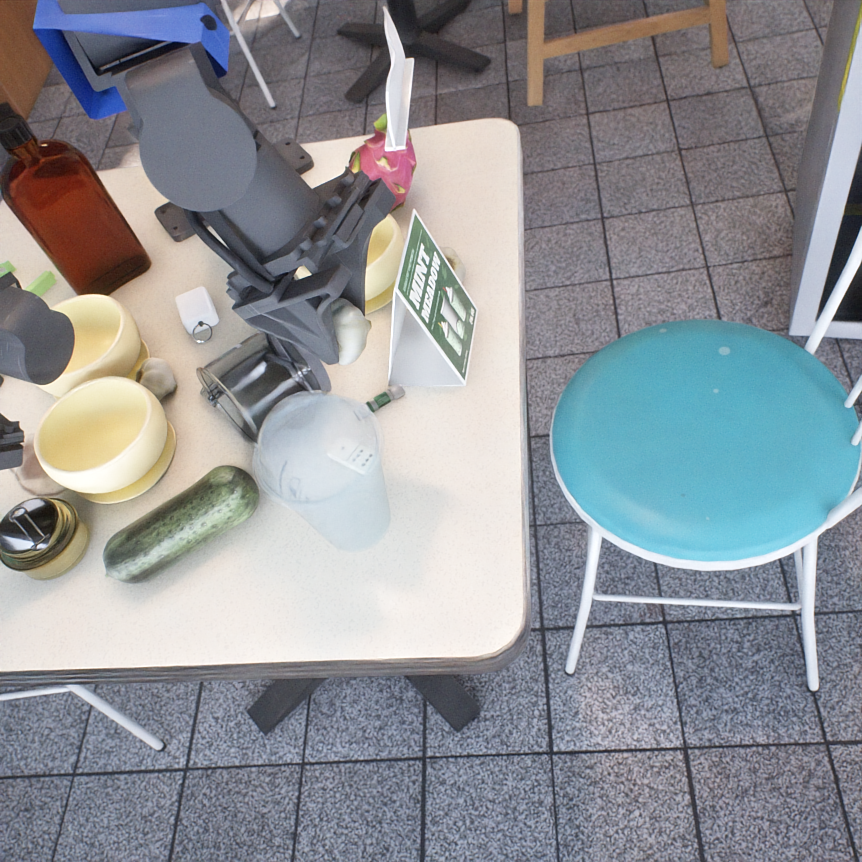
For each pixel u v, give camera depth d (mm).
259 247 528
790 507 992
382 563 715
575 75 2328
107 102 487
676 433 1075
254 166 436
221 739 1439
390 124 802
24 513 757
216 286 960
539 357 1788
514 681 1399
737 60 2229
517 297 863
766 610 1390
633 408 1109
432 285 775
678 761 1284
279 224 517
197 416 852
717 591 1423
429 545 716
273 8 2861
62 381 841
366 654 671
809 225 1522
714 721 1307
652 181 2028
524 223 2032
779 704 1304
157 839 1364
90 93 487
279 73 2621
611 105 2223
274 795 1369
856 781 1226
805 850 1189
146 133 415
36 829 1411
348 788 1353
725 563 992
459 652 657
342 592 707
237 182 437
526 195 2087
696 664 1361
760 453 1037
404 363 839
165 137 418
